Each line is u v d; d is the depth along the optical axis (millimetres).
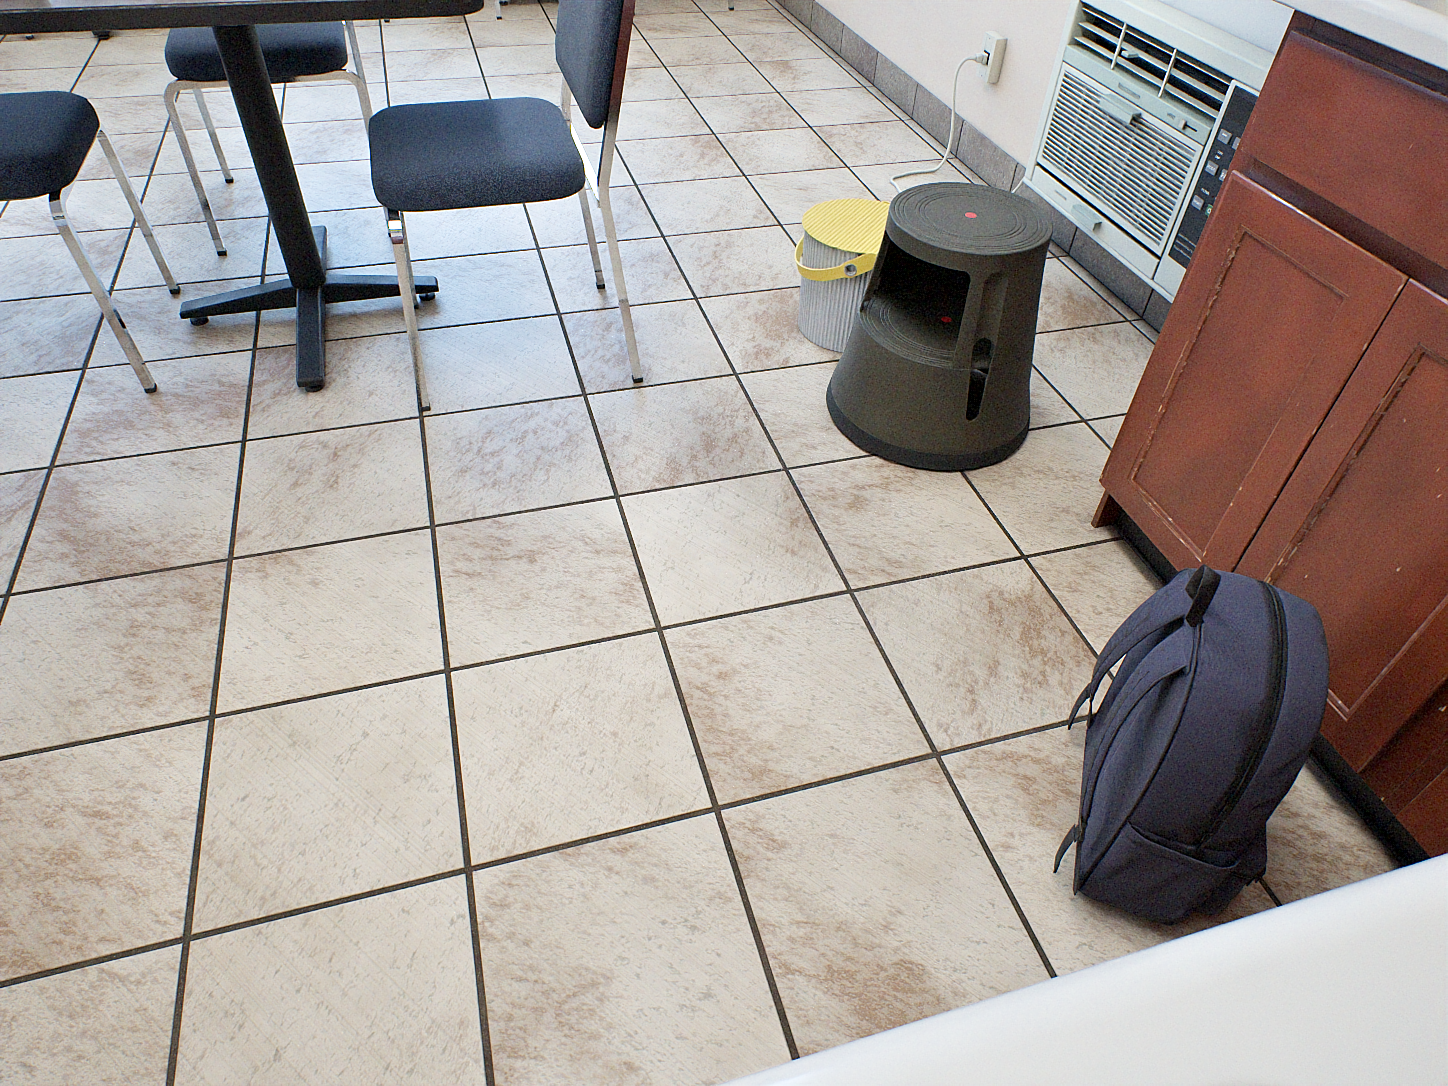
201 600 1515
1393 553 1117
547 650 1470
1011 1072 223
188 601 1512
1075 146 2284
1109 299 2342
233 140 2848
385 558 1599
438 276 2298
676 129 3046
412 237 2440
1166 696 1015
